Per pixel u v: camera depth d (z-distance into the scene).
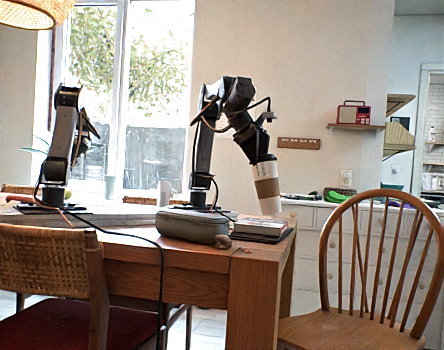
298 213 2.279
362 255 2.240
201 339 2.196
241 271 0.887
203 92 1.363
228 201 3.032
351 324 1.358
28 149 3.065
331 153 2.887
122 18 3.336
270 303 0.874
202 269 0.908
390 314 1.413
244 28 2.979
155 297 0.950
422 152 3.940
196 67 3.052
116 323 1.196
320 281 1.499
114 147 3.374
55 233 0.878
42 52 3.351
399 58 3.958
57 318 1.201
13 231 0.886
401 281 1.344
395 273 2.211
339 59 2.862
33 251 0.900
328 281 2.277
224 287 0.911
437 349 2.182
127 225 1.254
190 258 0.914
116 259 0.956
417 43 3.925
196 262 0.911
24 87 3.321
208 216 1.016
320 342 1.182
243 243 1.066
